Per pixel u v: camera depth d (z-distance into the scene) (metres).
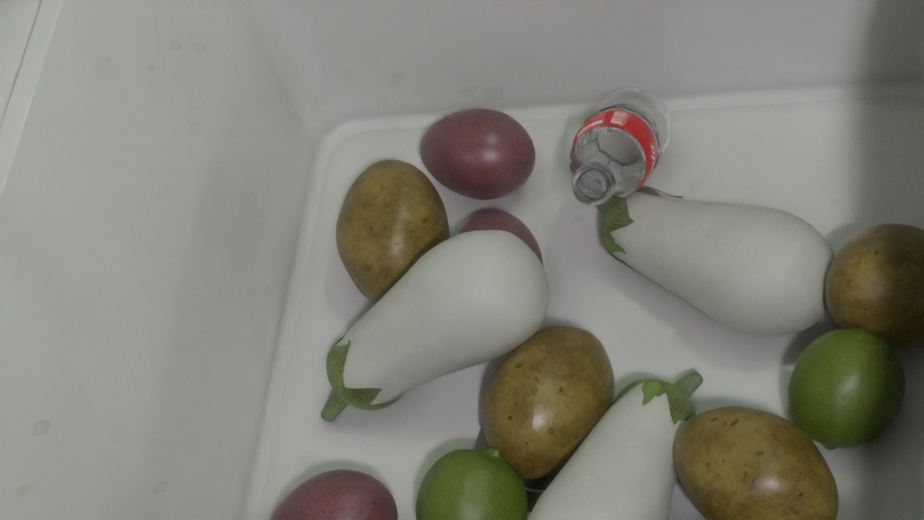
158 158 1.120
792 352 1.172
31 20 1.022
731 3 1.235
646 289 1.224
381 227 1.215
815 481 1.055
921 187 1.221
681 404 1.117
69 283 1.009
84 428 1.011
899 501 1.097
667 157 1.283
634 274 1.233
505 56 1.297
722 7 1.239
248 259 1.229
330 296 1.280
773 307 1.129
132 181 1.086
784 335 1.180
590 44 1.279
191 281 1.148
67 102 1.023
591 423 1.124
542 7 1.259
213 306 1.174
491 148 1.252
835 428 1.089
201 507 1.135
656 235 1.182
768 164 1.260
